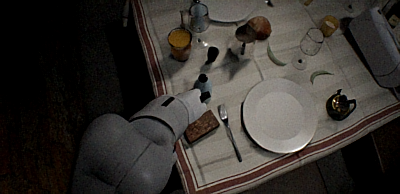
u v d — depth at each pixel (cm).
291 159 82.6
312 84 93.3
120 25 195.2
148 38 100.1
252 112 88.0
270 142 83.9
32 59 107.7
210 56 89.7
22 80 95.3
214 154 83.8
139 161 24.8
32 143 90.4
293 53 98.3
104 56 184.6
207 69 95.3
